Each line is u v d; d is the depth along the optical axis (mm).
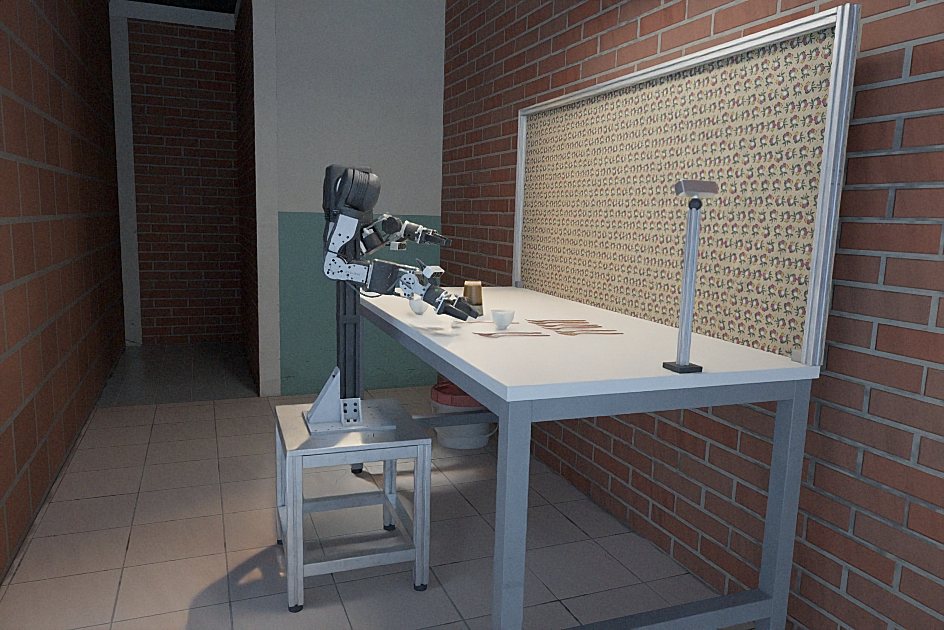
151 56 5140
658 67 2021
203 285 5522
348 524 2421
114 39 5035
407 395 4155
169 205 5340
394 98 4056
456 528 2413
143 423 3479
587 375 1377
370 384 4271
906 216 1465
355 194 1785
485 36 3541
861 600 1594
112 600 1915
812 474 1712
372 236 2173
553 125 2718
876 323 1537
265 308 3964
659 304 2095
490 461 3080
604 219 2379
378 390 4253
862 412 1577
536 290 2903
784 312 1632
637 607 1954
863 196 1558
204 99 5318
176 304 5468
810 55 1542
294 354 4067
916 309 1450
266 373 4022
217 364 4835
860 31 1552
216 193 5453
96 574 2047
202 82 5295
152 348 5315
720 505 2022
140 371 4567
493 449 3239
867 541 1574
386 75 4018
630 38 2369
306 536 2323
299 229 3967
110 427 3402
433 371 4417
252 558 2167
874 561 1559
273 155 3852
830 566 1670
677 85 1986
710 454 2056
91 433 3305
